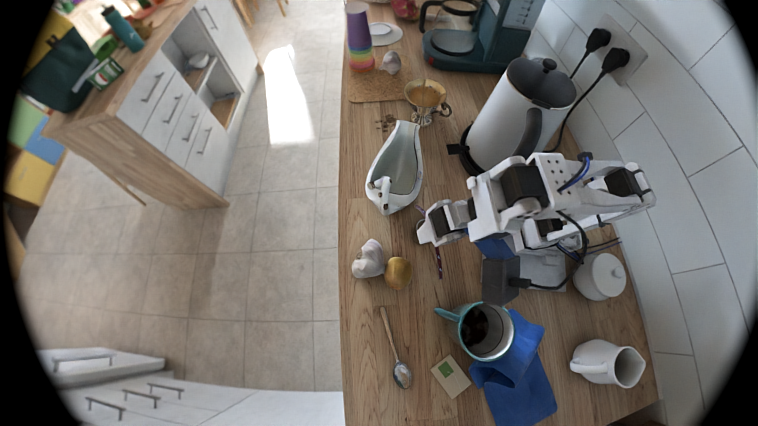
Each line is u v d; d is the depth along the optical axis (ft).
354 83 2.049
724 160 0.734
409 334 1.234
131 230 4.527
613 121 1.404
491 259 0.686
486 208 0.689
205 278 4.137
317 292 4.086
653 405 1.013
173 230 4.548
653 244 1.159
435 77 2.092
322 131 5.610
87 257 4.194
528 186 0.593
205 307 3.903
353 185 1.623
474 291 1.326
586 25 1.455
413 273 1.376
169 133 3.193
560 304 1.271
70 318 3.544
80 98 2.111
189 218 4.673
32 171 4.475
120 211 4.736
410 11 2.396
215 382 3.347
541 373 1.107
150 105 2.794
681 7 0.777
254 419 2.035
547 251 1.300
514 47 1.822
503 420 1.001
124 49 2.684
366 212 1.540
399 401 1.084
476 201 0.733
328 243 4.469
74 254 4.205
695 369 0.800
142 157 2.919
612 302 1.252
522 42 1.769
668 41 0.903
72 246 4.292
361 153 1.733
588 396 1.031
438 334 1.231
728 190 0.725
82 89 2.120
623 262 1.358
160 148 3.015
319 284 4.147
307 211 4.745
